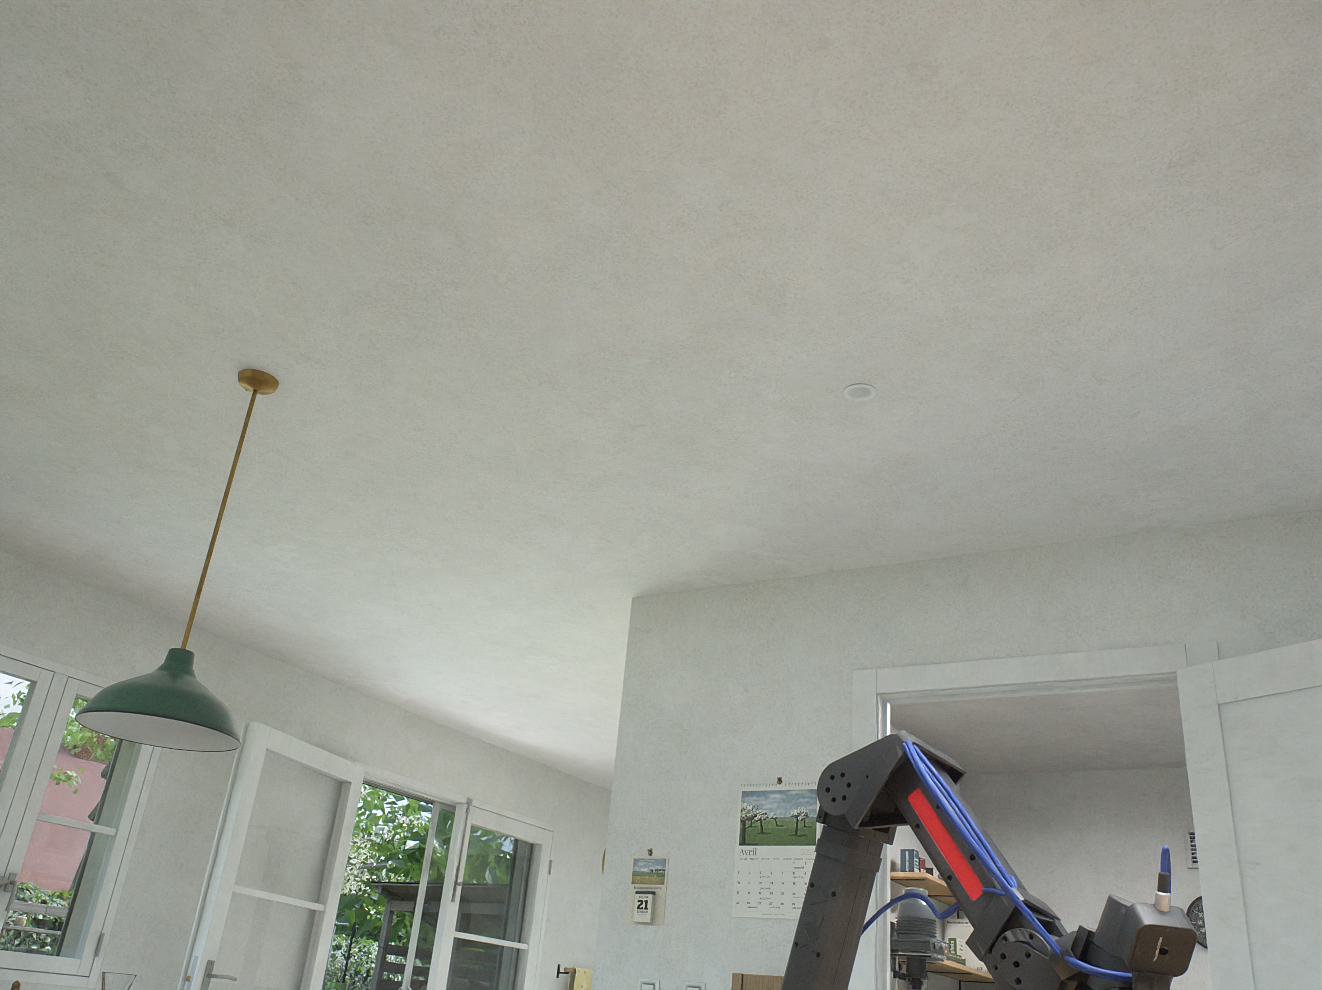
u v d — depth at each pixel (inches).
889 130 81.35
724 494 137.75
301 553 168.31
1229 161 81.22
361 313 108.72
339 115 84.79
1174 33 71.74
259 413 129.15
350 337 112.80
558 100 81.50
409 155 88.09
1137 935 33.65
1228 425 113.47
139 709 99.21
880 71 76.56
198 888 199.60
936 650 144.40
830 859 45.50
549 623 187.68
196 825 201.17
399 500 147.76
